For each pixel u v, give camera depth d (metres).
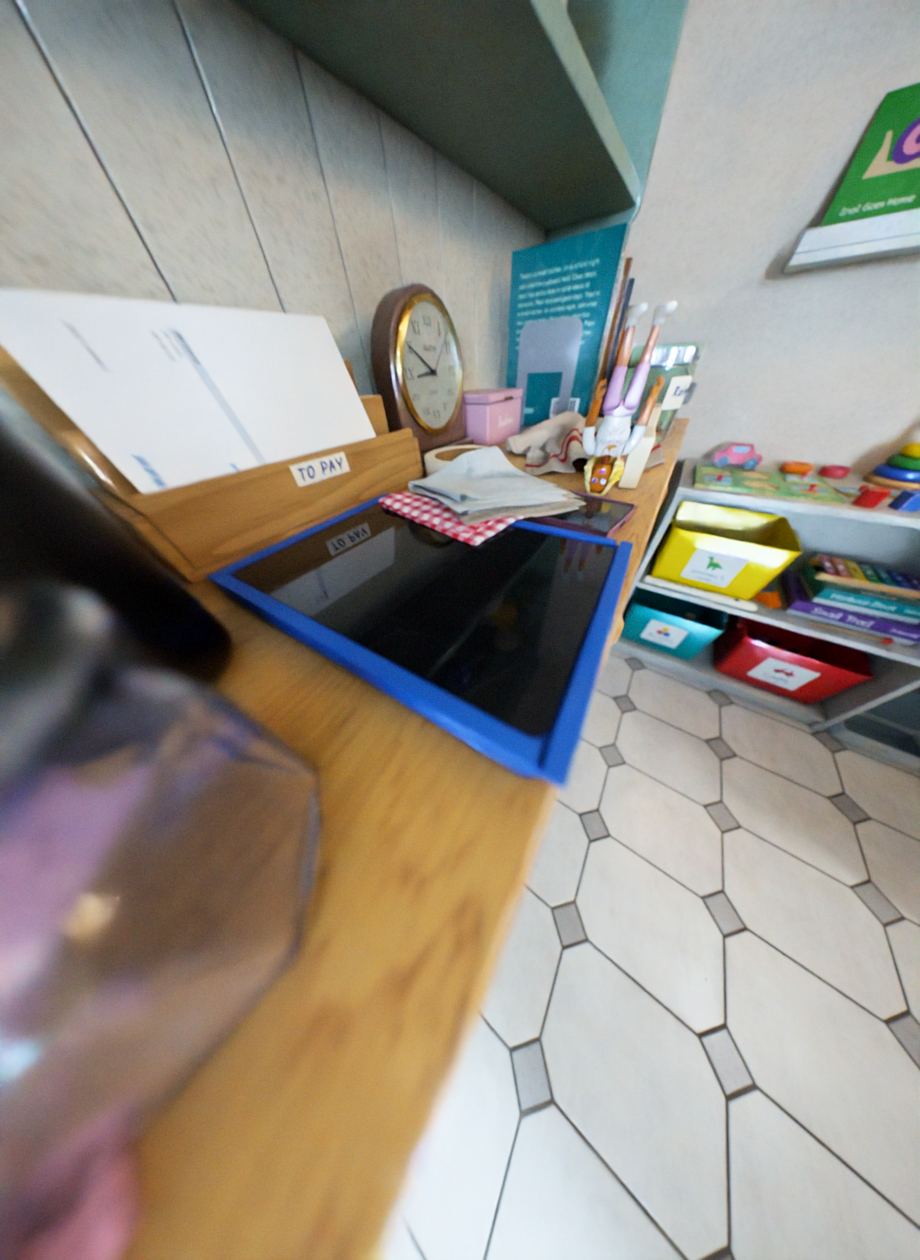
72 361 0.151
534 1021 0.541
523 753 0.088
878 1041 0.511
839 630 0.750
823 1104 0.471
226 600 0.178
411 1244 0.408
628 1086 0.489
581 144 0.336
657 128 0.428
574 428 0.357
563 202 0.457
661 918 0.634
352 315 0.323
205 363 0.190
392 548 0.196
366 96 0.263
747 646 0.914
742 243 0.653
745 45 0.530
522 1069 0.505
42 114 0.157
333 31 0.212
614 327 0.492
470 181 0.384
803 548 0.910
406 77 0.248
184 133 0.195
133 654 0.094
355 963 0.067
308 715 0.116
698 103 0.586
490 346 0.540
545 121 0.301
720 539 0.777
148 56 0.176
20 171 0.158
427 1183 0.438
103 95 0.169
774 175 0.587
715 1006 0.546
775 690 0.957
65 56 0.157
